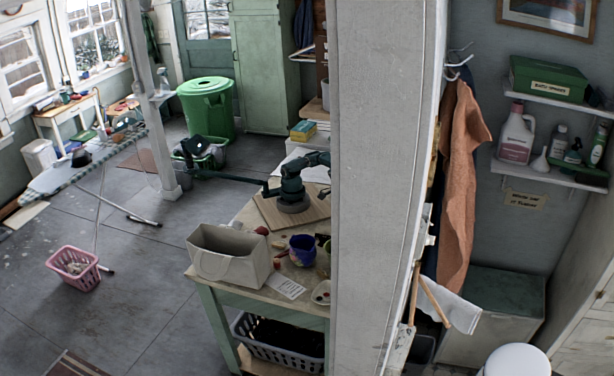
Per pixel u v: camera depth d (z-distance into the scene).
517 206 1.647
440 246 1.480
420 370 1.827
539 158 1.351
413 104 0.668
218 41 4.503
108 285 2.693
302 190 1.832
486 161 1.592
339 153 0.794
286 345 2.019
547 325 1.567
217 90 3.978
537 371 1.309
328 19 0.635
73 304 2.525
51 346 2.190
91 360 2.123
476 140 1.208
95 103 3.984
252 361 2.028
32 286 2.665
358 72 0.672
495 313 1.619
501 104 1.421
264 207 1.905
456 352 1.900
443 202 1.370
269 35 3.776
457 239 1.419
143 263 2.888
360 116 0.722
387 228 0.854
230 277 1.495
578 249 1.449
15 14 2.975
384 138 0.731
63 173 2.393
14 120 3.407
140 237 3.152
